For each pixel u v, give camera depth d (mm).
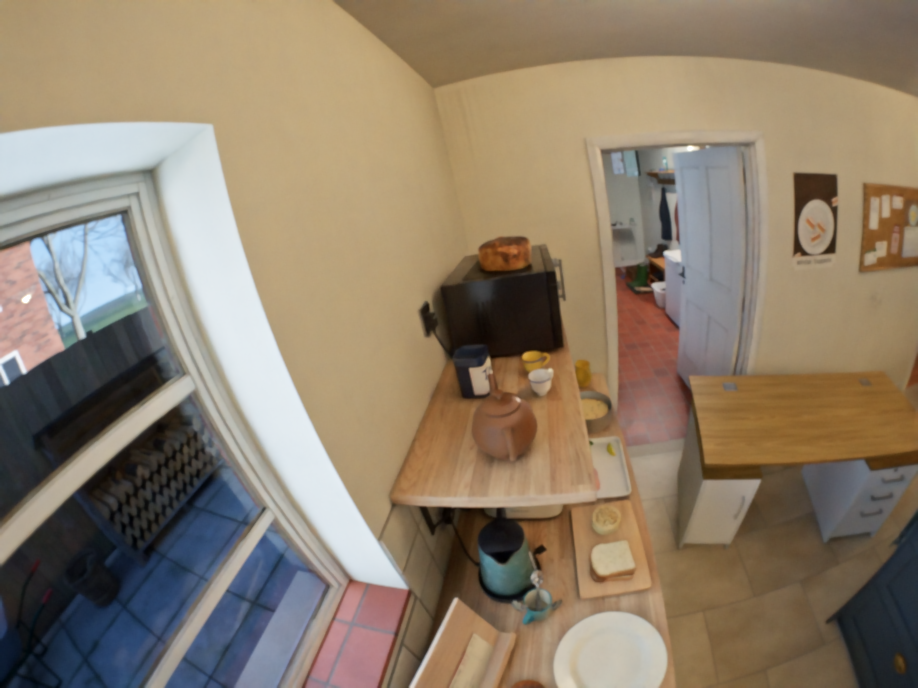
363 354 666
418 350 958
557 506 971
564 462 655
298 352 480
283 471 556
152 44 212
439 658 517
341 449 547
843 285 1378
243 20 342
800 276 1460
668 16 797
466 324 1108
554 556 862
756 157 1290
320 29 552
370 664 491
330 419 532
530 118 1508
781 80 1060
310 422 482
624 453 1165
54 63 113
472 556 927
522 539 736
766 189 1330
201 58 287
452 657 539
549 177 1611
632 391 2879
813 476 1302
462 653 561
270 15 398
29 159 141
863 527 837
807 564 962
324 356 542
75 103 149
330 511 577
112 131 207
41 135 130
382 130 861
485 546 738
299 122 505
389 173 887
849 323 1446
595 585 723
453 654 544
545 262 1094
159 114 247
